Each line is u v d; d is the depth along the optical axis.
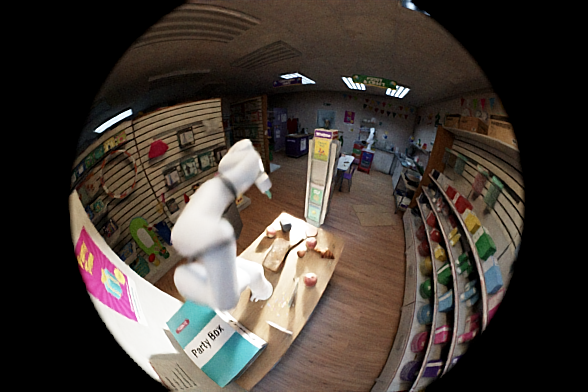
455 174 1.045
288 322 0.499
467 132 0.513
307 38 0.871
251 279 0.437
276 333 0.444
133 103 0.784
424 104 2.097
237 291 0.212
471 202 0.646
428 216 1.386
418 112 2.681
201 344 0.225
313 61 1.657
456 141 0.956
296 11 0.342
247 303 0.566
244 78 2.466
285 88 4.236
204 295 0.167
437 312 0.434
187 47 0.463
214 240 0.179
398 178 2.968
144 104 1.217
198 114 1.486
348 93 3.895
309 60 1.622
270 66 1.895
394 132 3.799
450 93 0.717
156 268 1.111
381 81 1.432
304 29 0.666
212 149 2.004
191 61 0.827
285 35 0.799
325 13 0.342
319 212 1.427
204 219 0.212
